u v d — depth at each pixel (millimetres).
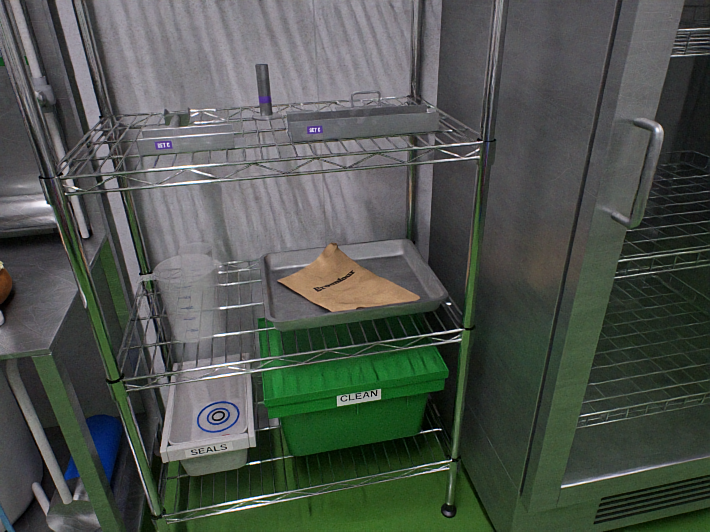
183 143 830
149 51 1095
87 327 1366
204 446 1115
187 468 1173
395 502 1352
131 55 1092
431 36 1200
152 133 870
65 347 1380
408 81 1237
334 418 1188
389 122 892
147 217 1261
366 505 1346
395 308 1060
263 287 1119
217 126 887
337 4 1127
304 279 1213
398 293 1149
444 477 1416
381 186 1351
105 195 1216
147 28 1075
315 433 1203
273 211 1321
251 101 1185
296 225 1353
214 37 1108
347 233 1394
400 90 1243
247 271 1386
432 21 1185
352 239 1406
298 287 1179
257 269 1389
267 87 1007
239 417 1351
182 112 1035
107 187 1208
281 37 1135
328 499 1364
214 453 1131
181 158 1212
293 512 1333
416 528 1286
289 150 1256
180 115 972
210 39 1108
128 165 1195
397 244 1313
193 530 1295
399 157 1323
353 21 1150
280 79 1176
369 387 1128
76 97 1107
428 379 1153
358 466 1454
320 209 1345
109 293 1334
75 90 1101
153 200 1245
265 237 1350
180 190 1247
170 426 1160
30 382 1408
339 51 1173
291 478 1424
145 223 1267
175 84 1135
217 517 1325
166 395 1522
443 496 1364
